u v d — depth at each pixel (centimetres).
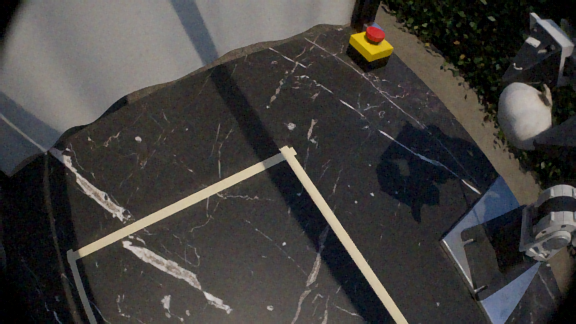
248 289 34.2
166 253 35.3
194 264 35.1
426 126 50.6
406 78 56.9
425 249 38.5
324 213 40.5
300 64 55.5
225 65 53.9
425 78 163.9
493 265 34.7
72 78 35.5
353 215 40.7
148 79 48.6
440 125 51.1
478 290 33.6
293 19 56.1
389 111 51.4
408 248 38.5
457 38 161.0
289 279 35.4
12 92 27.5
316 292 34.7
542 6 87.4
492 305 32.0
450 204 42.6
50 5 23.9
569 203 21.9
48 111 37.2
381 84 54.9
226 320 31.7
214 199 40.2
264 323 32.0
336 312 33.4
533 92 12.7
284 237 38.3
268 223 39.1
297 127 47.6
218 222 38.5
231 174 42.4
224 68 53.5
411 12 187.9
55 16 25.9
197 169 42.3
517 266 30.3
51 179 38.0
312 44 59.3
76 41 32.3
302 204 41.0
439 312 33.3
